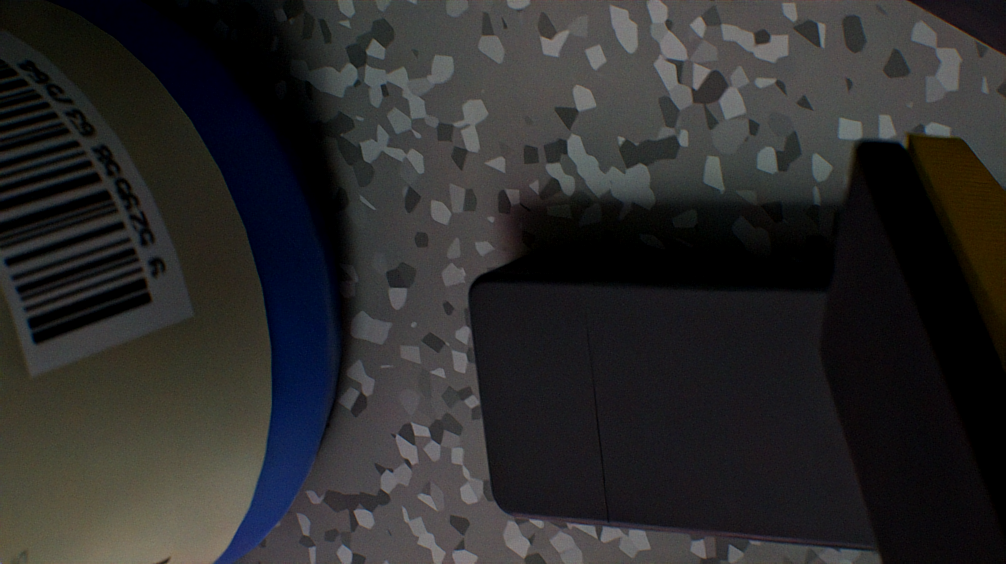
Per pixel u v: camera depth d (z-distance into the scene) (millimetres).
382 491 254
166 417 224
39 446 210
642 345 220
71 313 214
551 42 228
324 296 243
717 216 222
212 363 229
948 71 205
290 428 243
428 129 239
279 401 239
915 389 77
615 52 224
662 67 222
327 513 260
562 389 226
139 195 225
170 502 229
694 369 217
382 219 245
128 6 246
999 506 67
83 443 215
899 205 84
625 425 223
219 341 230
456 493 248
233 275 232
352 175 246
